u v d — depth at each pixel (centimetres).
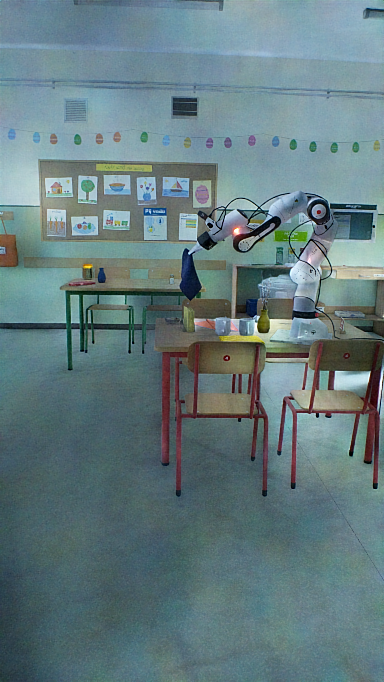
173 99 552.4
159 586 175.4
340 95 565.0
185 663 143.7
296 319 267.8
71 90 553.6
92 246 591.5
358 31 487.7
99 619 159.6
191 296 268.3
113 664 142.7
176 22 478.7
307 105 570.4
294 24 476.3
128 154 571.6
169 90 559.2
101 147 568.3
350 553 195.4
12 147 563.0
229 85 556.5
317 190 591.5
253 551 195.9
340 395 263.3
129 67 551.8
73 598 168.5
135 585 175.6
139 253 596.2
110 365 455.2
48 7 447.7
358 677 139.6
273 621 160.3
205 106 564.9
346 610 165.3
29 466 261.3
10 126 558.1
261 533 207.8
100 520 214.6
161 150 572.6
